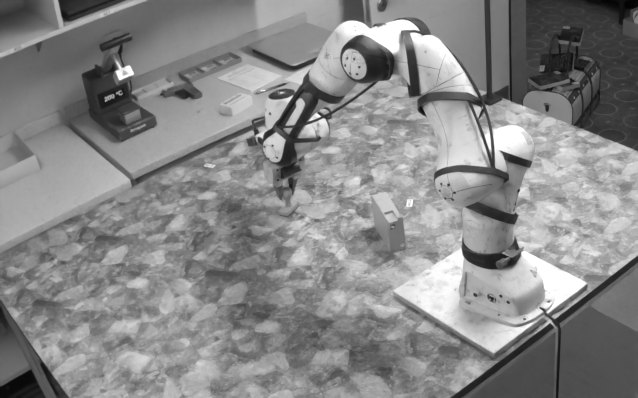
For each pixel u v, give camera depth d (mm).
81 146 2614
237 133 2754
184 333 1832
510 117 2662
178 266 2041
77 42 2707
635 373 2663
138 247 2110
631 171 2385
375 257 2067
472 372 1736
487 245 1802
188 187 2353
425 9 3624
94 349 1779
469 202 1670
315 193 2312
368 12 3375
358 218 2208
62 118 2781
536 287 1848
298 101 1849
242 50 3228
